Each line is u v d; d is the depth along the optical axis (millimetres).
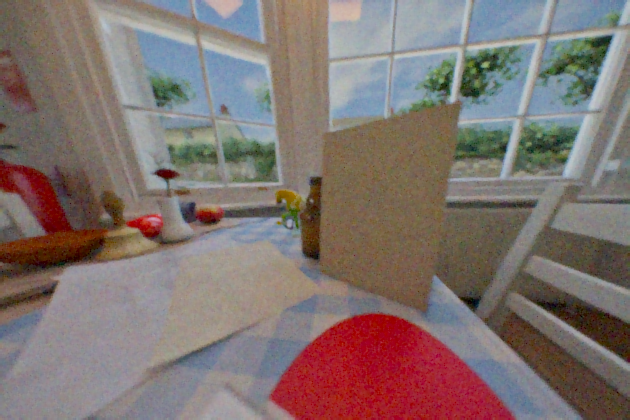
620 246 765
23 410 93
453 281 828
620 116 685
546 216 302
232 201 748
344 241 198
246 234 402
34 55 445
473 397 96
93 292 197
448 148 128
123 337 139
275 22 681
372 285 185
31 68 456
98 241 299
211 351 126
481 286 817
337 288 195
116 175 562
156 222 395
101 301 182
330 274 218
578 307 858
